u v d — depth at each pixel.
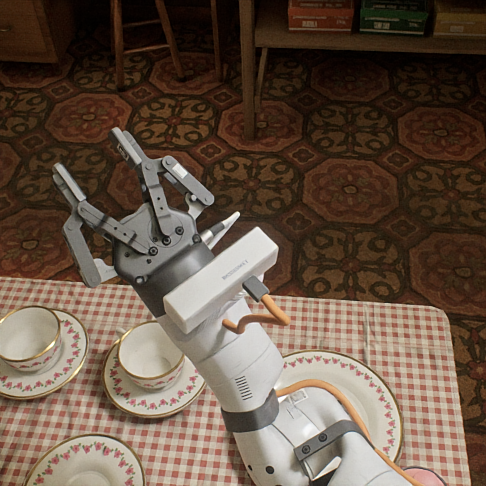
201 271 0.445
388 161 2.255
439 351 0.855
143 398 0.799
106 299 0.929
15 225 2.079
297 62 2.714
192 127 2.418
